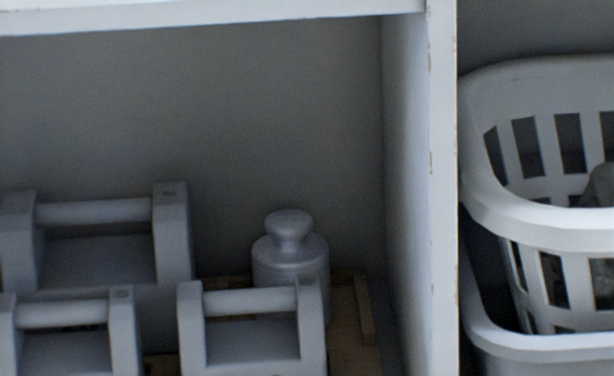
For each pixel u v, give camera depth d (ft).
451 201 4.069
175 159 5.373
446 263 4.138
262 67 5.259
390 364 5.130
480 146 4.691
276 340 4.869
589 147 5.250
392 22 4.773
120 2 3.831
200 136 5.345
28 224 5.002
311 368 4.782
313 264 5.126
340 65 5.271
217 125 5.332
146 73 5.246
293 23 5.205
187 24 3.858
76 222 5.092
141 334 5.111
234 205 5.452
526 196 5.261
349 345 5.157
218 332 4.919
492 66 5.178
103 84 5.253
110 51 5.209
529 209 4.355
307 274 4.843
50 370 4.778
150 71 5.244
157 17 3.847
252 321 4.965
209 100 5.295
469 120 4.843
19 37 5.174
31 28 3.841
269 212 5.469
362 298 5.320
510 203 4.388
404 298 4.942
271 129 5.348
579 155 5.379
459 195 4.603
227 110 5.313
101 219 5.091
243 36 5.213
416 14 4.102
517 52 5.287
